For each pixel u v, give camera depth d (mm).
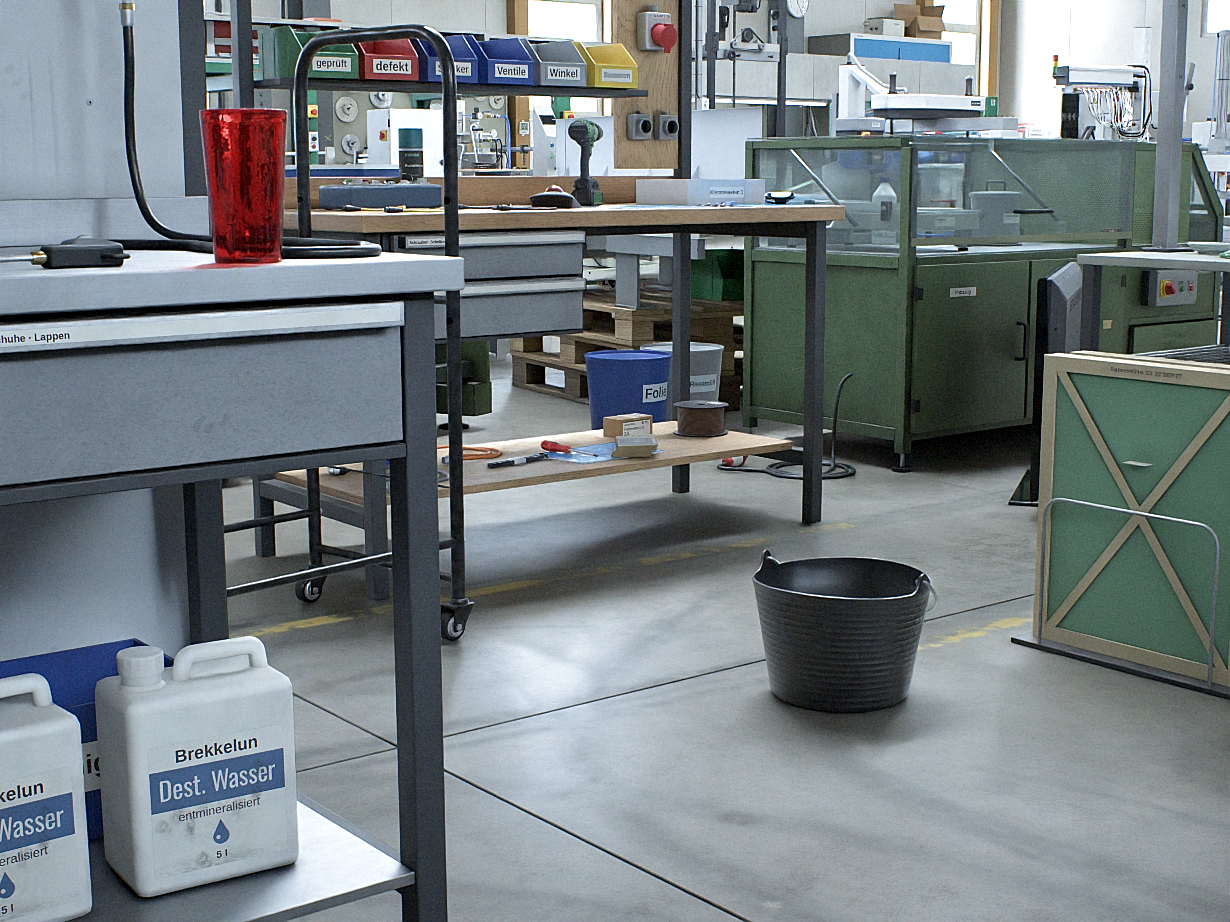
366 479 3878
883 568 3294
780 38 13275
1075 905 2270
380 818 2589
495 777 2766
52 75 2185
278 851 1930
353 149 14864
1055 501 3424
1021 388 5858
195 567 2328
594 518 4836
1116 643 3389
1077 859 2424
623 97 4820
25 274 1558
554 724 3032
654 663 3408
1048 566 3508
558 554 4382
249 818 1903
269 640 3578
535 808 2630
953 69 16617
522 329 4040
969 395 5692
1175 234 3702
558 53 4643
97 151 2236
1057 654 3458
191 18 2295
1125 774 2766
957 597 3929
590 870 2395
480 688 3244
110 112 2239
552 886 2341
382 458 1831
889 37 17941
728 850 2465
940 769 2796
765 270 5990
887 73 16055
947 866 2403
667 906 2276
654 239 6494
